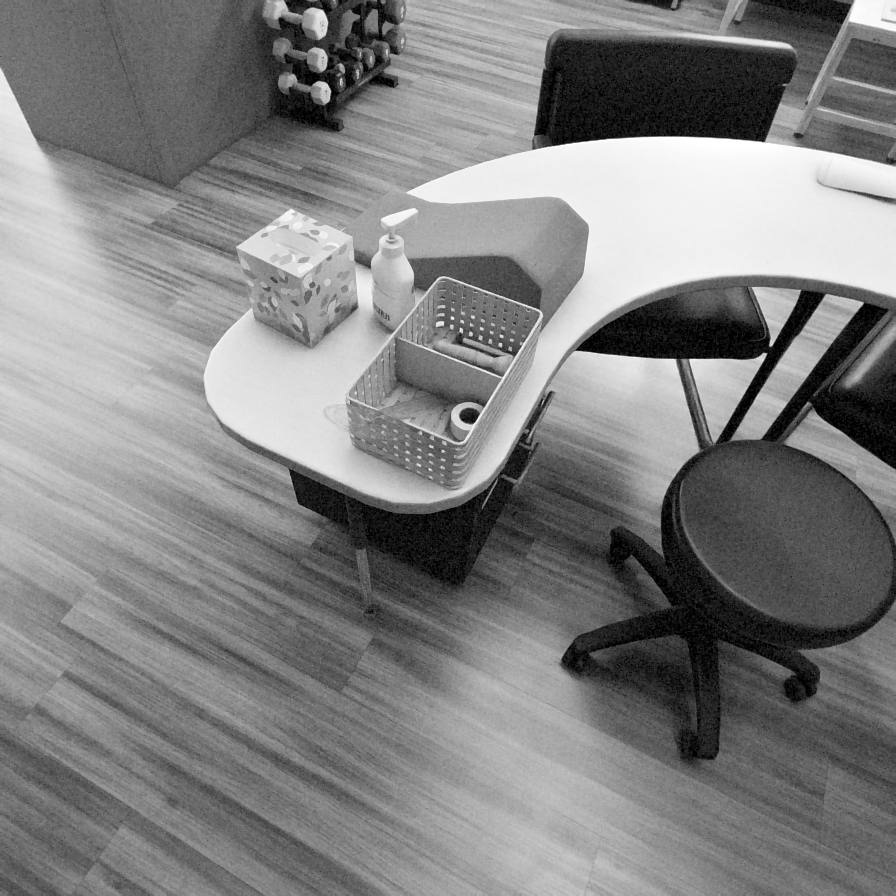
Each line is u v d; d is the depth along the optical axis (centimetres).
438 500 78.1
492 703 135.0
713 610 100.2
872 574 99.9
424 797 123.8
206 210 235.0
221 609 144.3
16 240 219.1
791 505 106.7
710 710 124.4
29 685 132.5
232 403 85.4
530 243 91.8
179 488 162.9
